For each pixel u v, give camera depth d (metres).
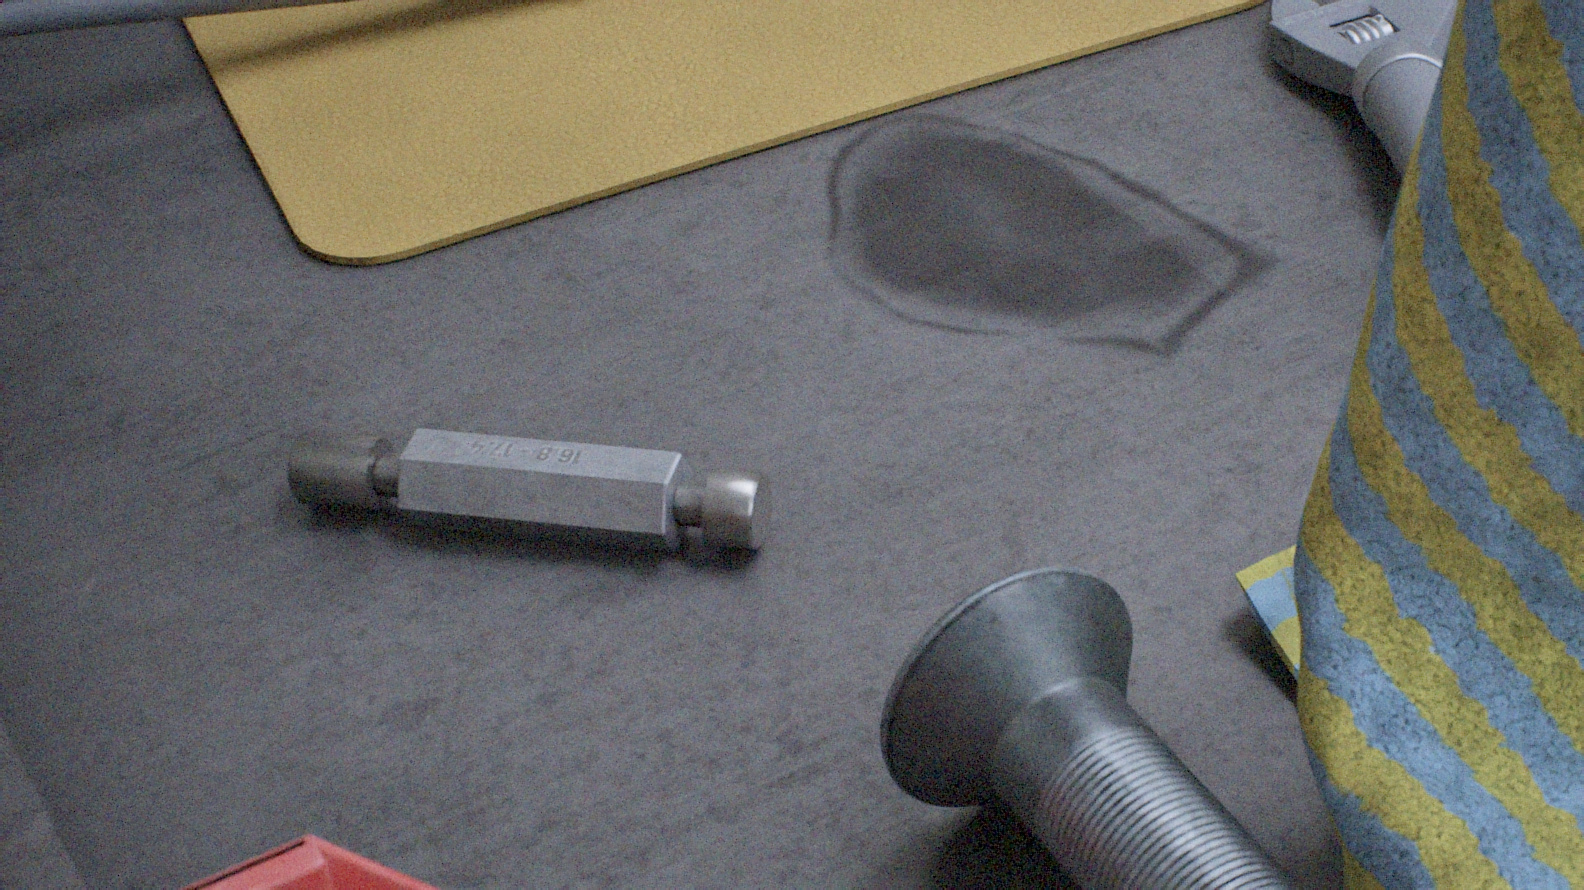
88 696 0.653
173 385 0.741
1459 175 0.494
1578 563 0.532
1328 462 0.547
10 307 0.773
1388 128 0.761
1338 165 0.784
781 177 0.795
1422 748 0.546
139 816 0.623
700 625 0.659
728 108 0.818
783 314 0.747
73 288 0.778
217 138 0.831
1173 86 0.819
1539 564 0.535
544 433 0.716
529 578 0.675
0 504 0.708
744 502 0.664
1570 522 0.524
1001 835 0.605
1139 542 0.672
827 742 0.628
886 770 0.621
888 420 0.711
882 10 0.854
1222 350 0.725
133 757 0.637
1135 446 0.698
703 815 0.614
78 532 0.698
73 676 0.658
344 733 0.639
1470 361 0.508
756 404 0.719
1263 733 0.623
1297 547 0.557
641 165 0.798
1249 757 0.617
